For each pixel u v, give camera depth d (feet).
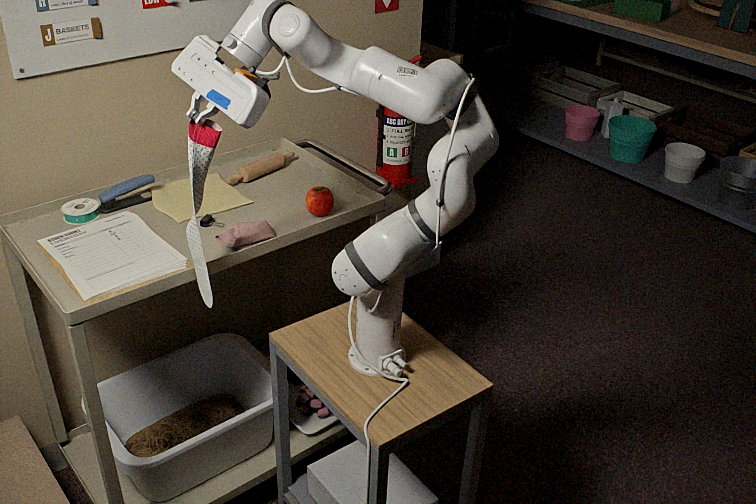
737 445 7.587
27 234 5.457
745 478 7.207
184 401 7.122
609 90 13.771
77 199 5.770
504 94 14.500
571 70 14.686
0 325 6.026
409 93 3.939
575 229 11.353
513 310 9.497
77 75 5.570
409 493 5.918
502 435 7.620
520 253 10.695
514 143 14.106
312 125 7.276
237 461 6.580
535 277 10.172
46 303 6.218
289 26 4.095
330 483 5.976
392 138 7.588
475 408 5.221
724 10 10.404
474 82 4.179
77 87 5.610
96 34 5.461
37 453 5.990
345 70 4.367
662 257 10.741
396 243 4.269
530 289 9.918
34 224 5.585
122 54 5.689
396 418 4.805
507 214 11.683
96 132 5.865
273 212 5.872
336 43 4.444
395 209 8.613
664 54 17.605
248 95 4.239
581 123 12.428
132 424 6.819
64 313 4.510
